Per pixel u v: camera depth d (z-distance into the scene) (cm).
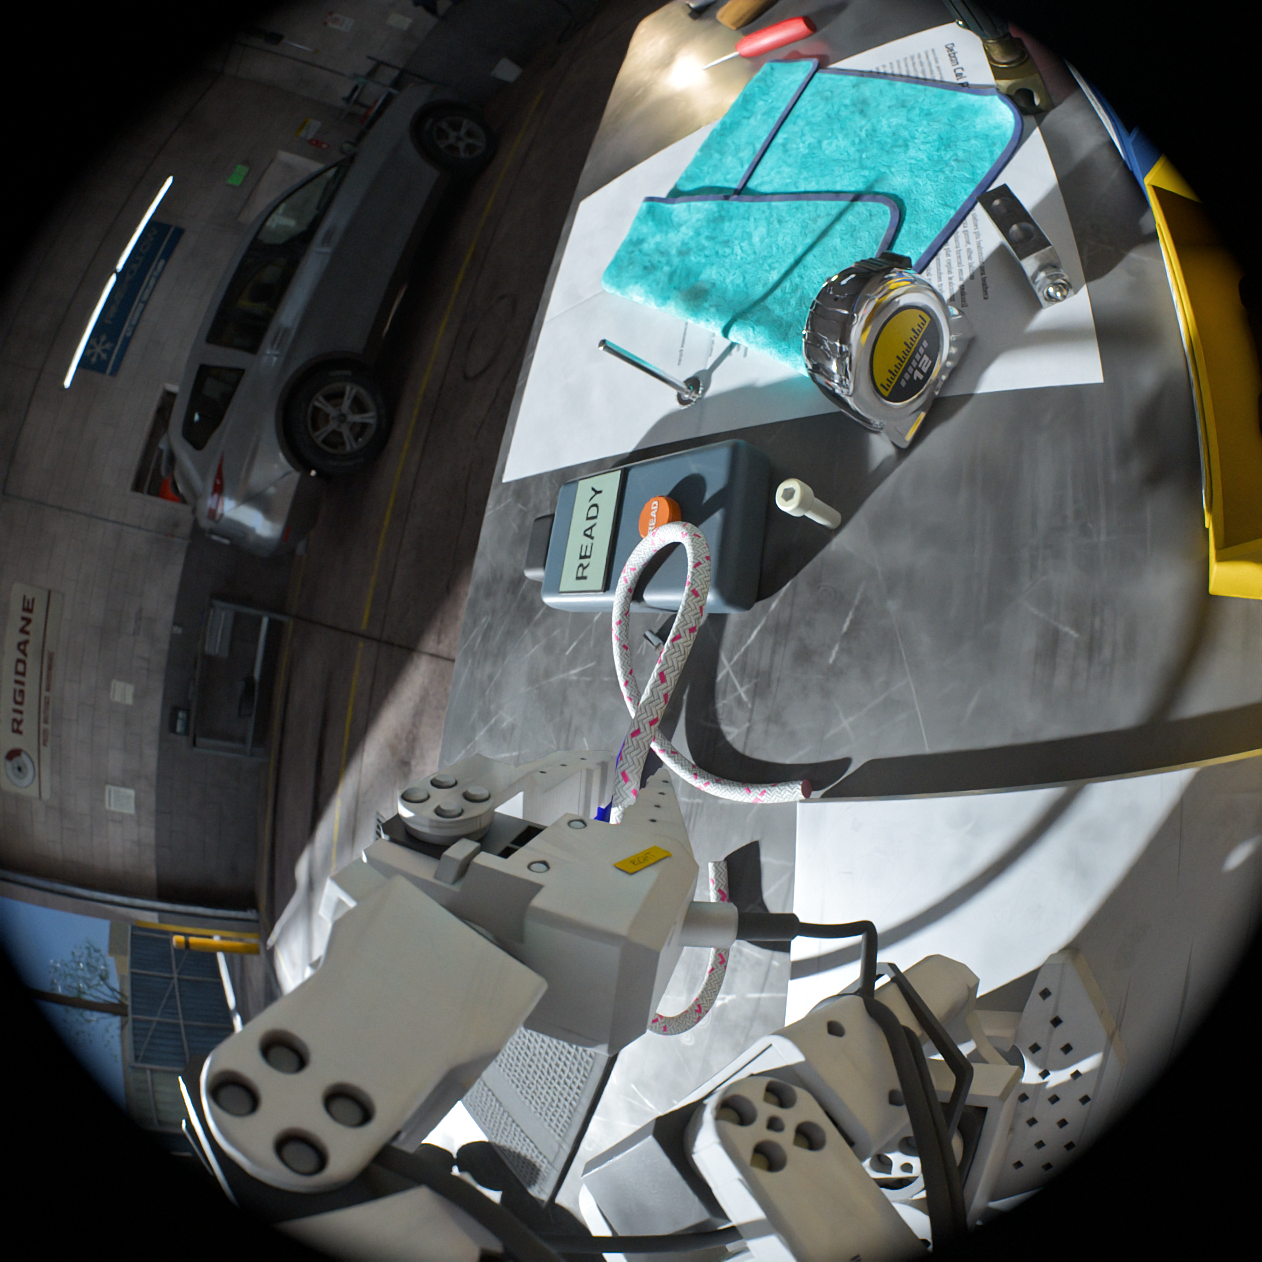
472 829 12.9
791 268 28.8
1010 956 14.8
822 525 25.7
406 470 345.5
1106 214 15.8
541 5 401.9
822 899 20.7
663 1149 7.2
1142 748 14.2
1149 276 14.6
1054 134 17.2
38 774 408.8
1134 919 12.0
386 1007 6.7
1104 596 16.1
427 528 297.0
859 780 22.1
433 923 8.5
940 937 16.9
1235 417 12.1
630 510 31.1
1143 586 15.0
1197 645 13.2
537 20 424.9
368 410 386.8
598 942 10.0
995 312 20.2
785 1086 8.2
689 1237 6.1
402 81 515.2
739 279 31.7
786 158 30.7
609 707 33.8
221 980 814.0
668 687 19.2
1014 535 19.1
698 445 32.5
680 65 44.6
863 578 23.7
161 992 692.4
